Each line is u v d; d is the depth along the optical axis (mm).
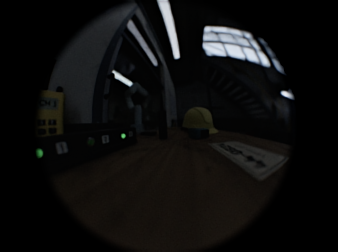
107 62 175
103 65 163
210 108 1489
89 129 121
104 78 185
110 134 133
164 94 1043
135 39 576
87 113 149
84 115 140
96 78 157
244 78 1659
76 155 60
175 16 366
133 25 350
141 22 269
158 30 635
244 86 1104
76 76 90
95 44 97
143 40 623
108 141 125
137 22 257
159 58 847
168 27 537
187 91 2533
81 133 73
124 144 173
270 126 1329
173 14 334
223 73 1272
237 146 113
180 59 1428
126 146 181
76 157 59
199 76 2171
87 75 123
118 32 150
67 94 80
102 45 124
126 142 181
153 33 525
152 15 343
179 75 2183
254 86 1517
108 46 147
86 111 145
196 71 1878
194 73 1847
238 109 1951
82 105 130
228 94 2011
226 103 2105
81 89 117
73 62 64
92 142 86
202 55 2133
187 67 1734
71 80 80
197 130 230
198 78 2310
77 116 118
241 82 1120
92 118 164
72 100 98
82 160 68
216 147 133
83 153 73
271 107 1227
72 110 102
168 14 312
